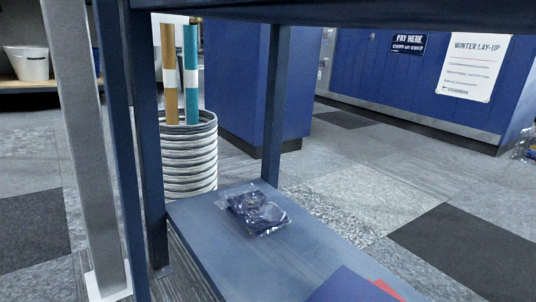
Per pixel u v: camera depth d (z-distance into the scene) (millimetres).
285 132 1787
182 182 1045
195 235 760
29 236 1000
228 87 1810
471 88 2086
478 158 2016
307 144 2041
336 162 1780
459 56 2114
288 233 795
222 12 450
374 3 208
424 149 2113
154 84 710
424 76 2336
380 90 2670
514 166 1923
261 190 1001
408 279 937
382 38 2570
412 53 2376
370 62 2705
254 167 1634
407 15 279
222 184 1429
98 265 751
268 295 602
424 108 2378
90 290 811
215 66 1903
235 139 1891
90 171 663
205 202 908
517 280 966
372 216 1259
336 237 793
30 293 795
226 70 1794
